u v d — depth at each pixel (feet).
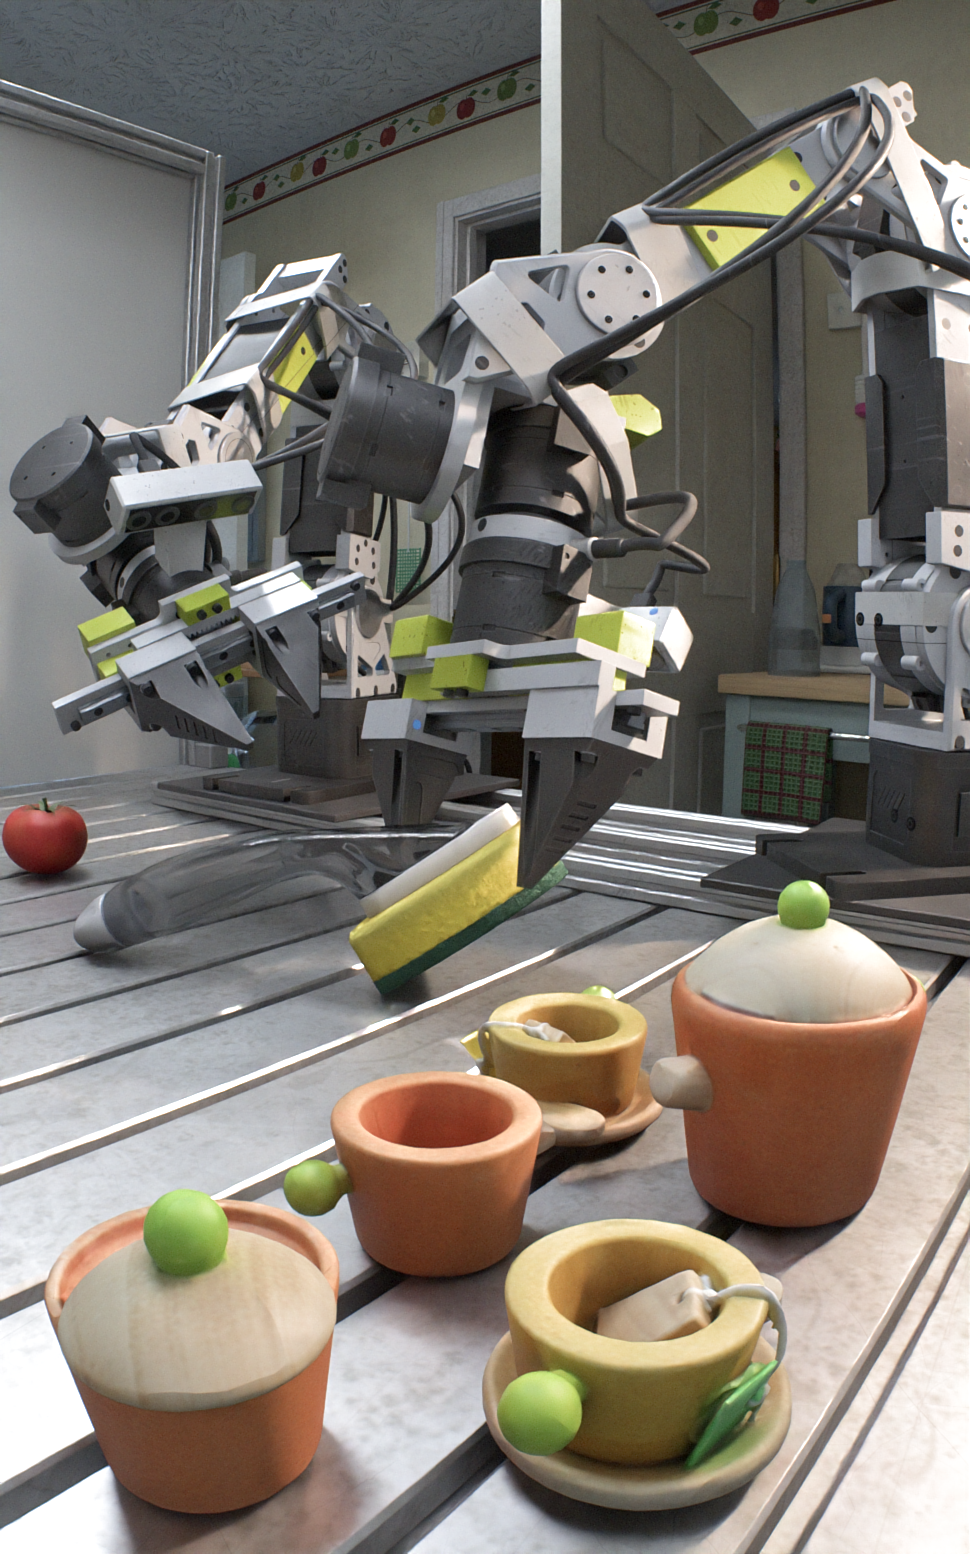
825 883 1.803
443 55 7.931
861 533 1.956
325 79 8.310
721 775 6.587
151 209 3.493
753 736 5.509
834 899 1.748
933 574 1.776
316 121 9.158
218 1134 1.077
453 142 8.555
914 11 5.940
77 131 3.104
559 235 4.491
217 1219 0.536
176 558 1.961
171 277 3.611
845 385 6.677
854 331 6.581
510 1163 0.818
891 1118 0.885
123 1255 0.553
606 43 4.729
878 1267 0.826
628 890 2.072
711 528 6.169
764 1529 0.562
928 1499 0.560
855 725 5.354
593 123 4.658
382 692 2.951
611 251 1.493
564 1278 0.670
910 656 1.815
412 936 1.472
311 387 2.801
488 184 8.366
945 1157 1.011
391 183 9.063
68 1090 1.156
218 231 3.637
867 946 0.909
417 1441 0.633
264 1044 1.331
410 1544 0.580
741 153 1.501
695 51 6.997
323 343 2.513
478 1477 0.643
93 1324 0.501
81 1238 0.630
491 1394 0.635
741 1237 0.888
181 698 1.799
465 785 2.943
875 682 1.996
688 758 6.095
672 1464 0.576
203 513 1.927
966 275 1.265
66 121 3.059
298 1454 0.577
